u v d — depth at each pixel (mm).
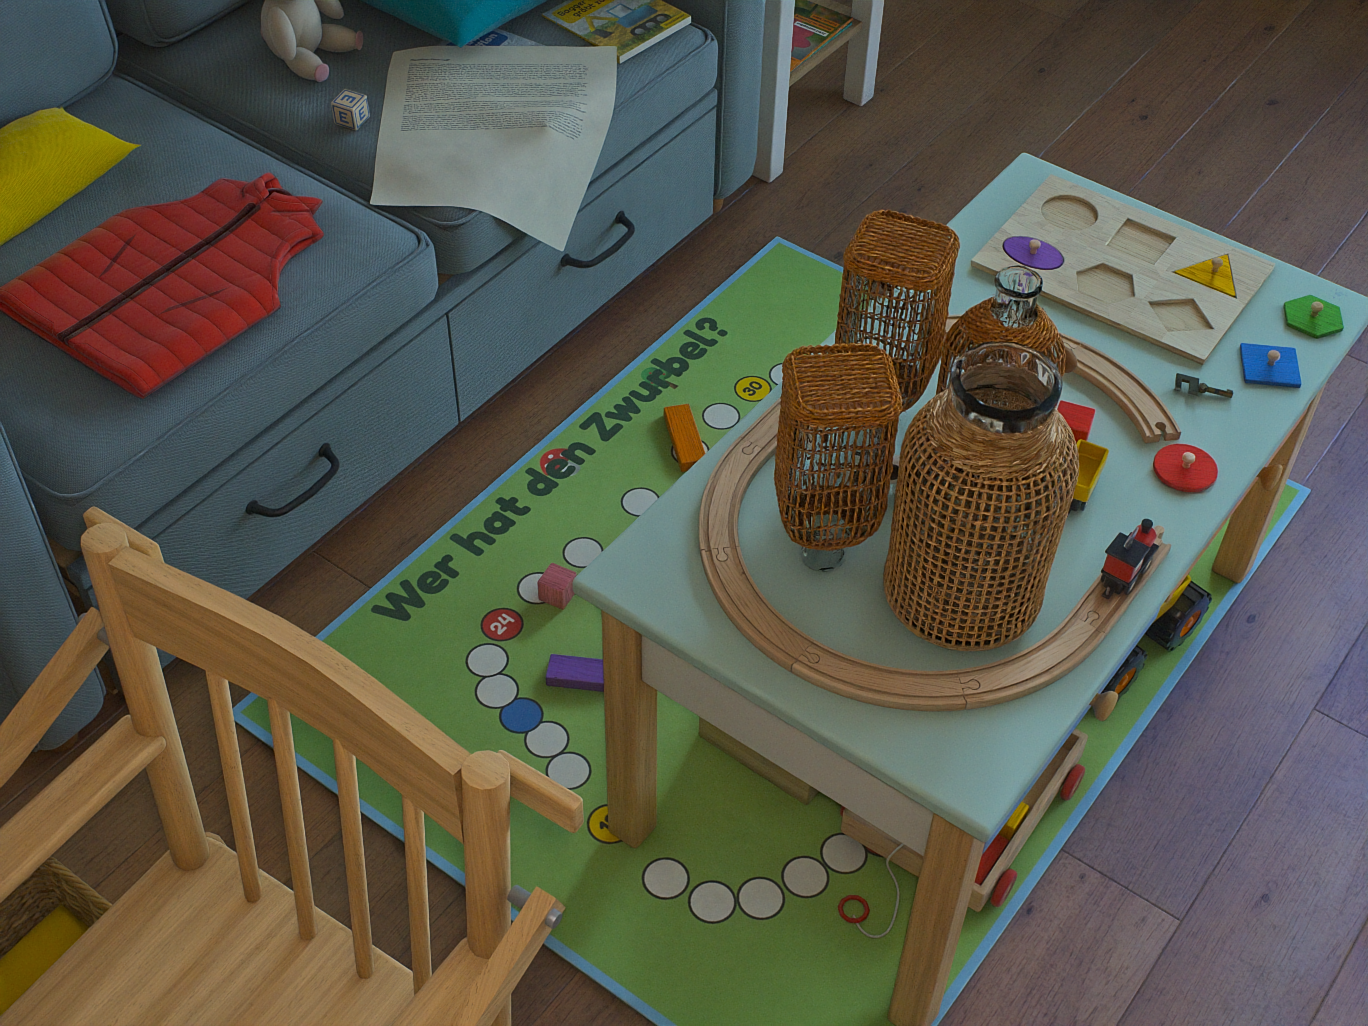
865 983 1956
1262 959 1991
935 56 3239
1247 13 3356
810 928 2002
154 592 1153
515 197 2296
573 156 2363
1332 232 2900
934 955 1769
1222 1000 1956
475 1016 1084
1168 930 2014
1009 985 1964
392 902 2023
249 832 1337
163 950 1365
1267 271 2054
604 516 2432
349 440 2278
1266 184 2987
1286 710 2231
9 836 1232
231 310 2040
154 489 1974
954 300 2024
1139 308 2005
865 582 1730
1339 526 2449
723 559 1732
